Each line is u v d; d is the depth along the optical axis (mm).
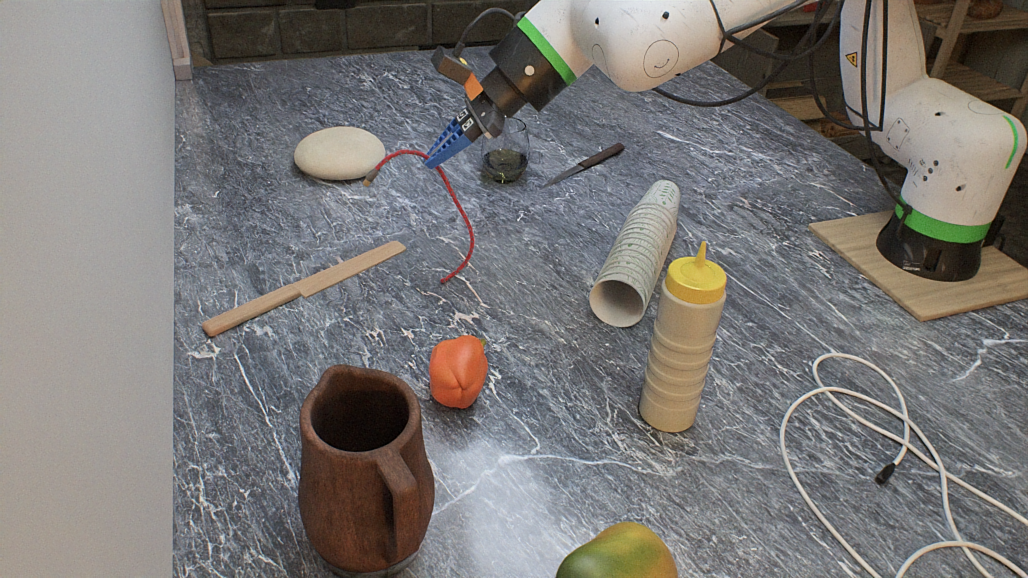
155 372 834
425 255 1217
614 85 1844
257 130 1550
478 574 765
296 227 1265
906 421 959
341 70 1835
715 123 1692
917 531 834
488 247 1245
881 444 935
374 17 2852
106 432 569
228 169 1413
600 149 1558
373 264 1184
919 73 1224
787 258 1263
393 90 1752
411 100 1711
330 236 1248
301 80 1773
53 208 519
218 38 2708
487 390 977
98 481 525
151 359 822
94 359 568
